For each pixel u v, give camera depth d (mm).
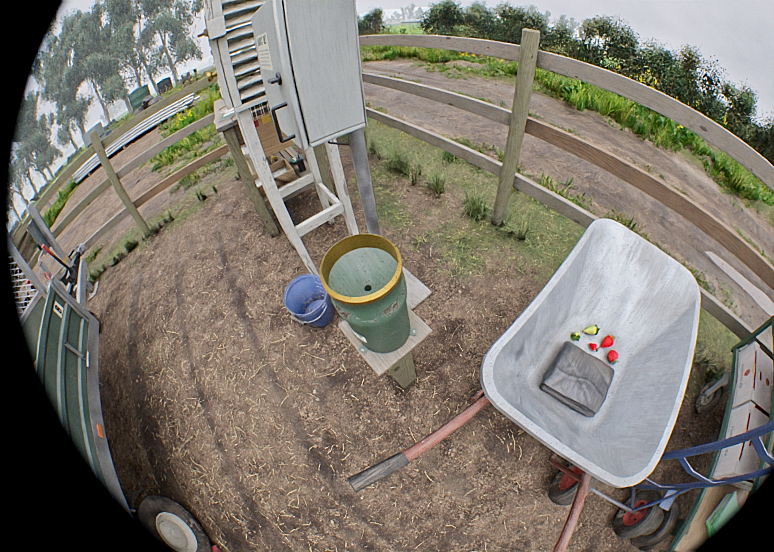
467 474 652
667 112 683
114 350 645
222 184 2102
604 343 714
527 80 1045
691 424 540
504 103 3609
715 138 551
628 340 701
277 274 1362
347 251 456
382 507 530
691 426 531
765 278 447
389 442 758
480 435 782
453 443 759
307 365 985
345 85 481
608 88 837
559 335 783
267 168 819
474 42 1188
